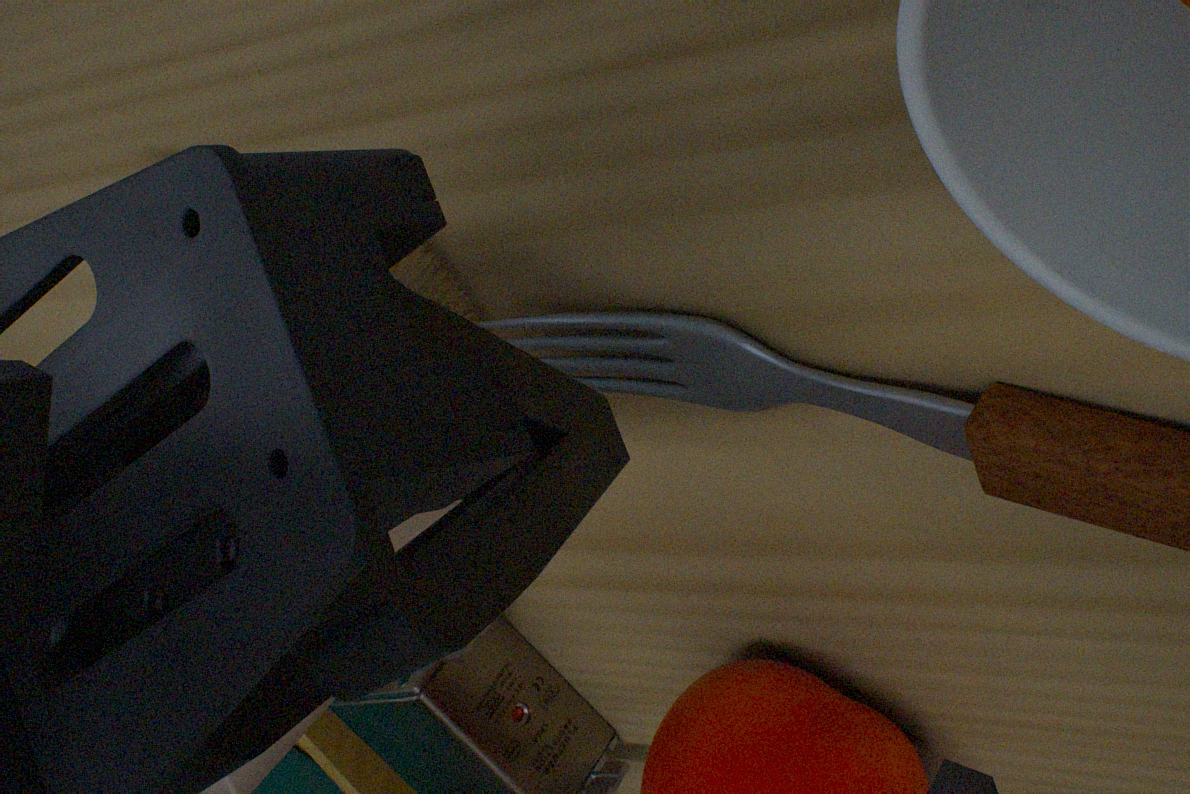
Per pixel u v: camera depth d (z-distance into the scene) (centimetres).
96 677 23.3
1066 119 23.5
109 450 25.8
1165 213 23.4
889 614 42.9
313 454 20.6
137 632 25.3
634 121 35.9
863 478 39.9
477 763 51.6
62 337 54.1
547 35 35.5
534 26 35.5
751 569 44.5
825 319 37.0
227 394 21.4
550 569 49.2
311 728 60.1
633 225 38.0
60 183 48.2
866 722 44.0
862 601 43.1
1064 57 23.5
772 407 39.2
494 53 36.5
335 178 21.9
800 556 43.1
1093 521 35.0
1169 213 23.4
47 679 24.2
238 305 21.1
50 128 46.6
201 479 21.8
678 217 37.1
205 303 21.5
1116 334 33.5
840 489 40.6
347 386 20.9
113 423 25.2
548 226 39.4
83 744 23.6
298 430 20.7
